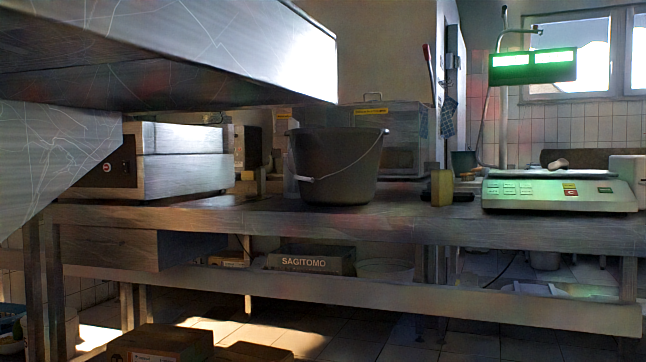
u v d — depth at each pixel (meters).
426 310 1.603
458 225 1.165
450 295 1.571
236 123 3.587
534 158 4.777
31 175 0.160
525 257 4.380
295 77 0.153
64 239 1.708
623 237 1.041
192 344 1.746
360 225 1.255
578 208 1.162
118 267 1.626
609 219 1.109
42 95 0.250
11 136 0.153
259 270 1.848
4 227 0.151
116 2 0.081
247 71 0.124
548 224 1.093
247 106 0.195
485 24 4.861
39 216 1.787
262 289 1.826
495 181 1.319
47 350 1.903
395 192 2.581
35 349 1.773
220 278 1.892
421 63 3.068
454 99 3.554
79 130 0.178
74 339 2.009
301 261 2.916
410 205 1.447
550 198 1.191
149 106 0.226
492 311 1.527
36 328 1.775
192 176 1.743
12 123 0.153
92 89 0.238
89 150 0.182
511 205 1.216
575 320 1.442
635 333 1.388
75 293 3.131
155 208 1.494
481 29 4.878
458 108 3.603
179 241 1.675
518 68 1.540
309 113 3.369
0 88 0.261
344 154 1.379
